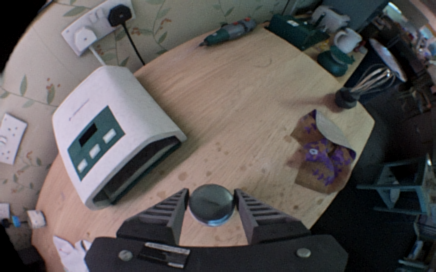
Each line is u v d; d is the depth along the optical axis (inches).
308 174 11.80
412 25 51.74
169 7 8.43
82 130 5.61
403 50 85.54
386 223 48.09
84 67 7.03
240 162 11.18
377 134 55.91
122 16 5.48
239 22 12.26
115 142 5.94
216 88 12.08
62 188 7.63
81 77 7.47
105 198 8.17
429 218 55.35
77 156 5.30
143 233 2.32
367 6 14.19
